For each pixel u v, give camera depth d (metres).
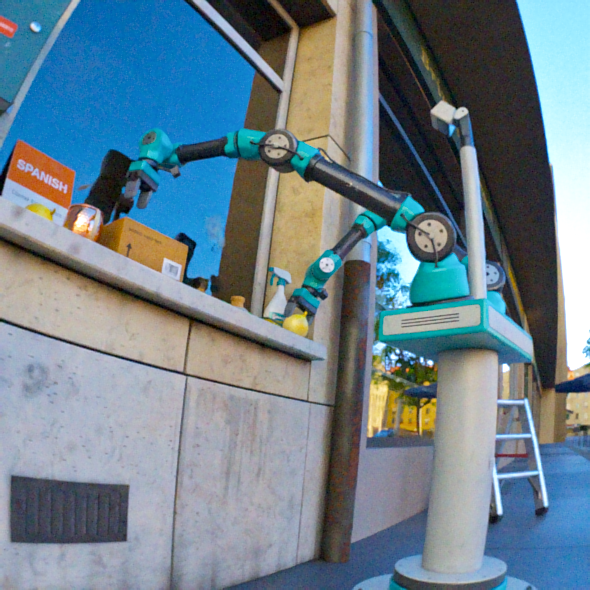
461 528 1.005
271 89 2.128
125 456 0.919
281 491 1.415
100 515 0.818
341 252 1.621
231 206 2.548
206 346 1.211
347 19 2.373
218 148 1.287
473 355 1.143
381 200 1.169
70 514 0.754
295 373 1.580
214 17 1.692
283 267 1.878
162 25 1.526
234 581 1.153
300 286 1.808
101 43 1.266
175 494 1.036
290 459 1.480
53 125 2.056
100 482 0.847
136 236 1.016
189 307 1.087
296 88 2.193
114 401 0.917
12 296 0.739
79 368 0.850
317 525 1.590
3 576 0.581
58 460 0.768
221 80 1.842
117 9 1.322
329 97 2.056
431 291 1.098
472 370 1.131
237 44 1.833
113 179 2.950
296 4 2.186
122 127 3.022
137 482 0.934
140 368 0.994
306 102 2.121
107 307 0.943
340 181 1.195
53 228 0.769
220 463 1.185
